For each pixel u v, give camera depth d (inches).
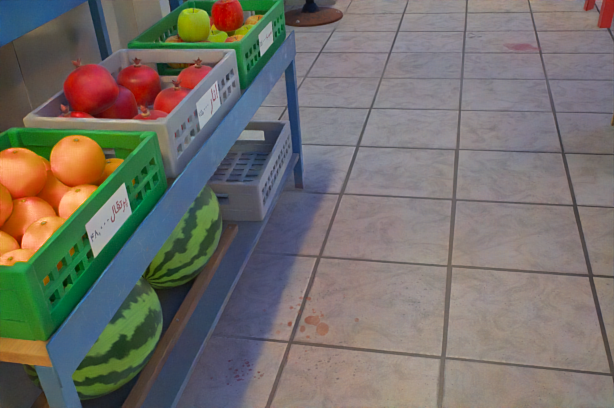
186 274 51.63
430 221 68.46
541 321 54.54
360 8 140.10
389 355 52.38
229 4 60.23
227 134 49.89
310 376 51.04
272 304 58.77
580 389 48.11
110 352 40.17
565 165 76.68
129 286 36.10
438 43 117.06
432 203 71.50
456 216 68.99
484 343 52.83
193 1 66.83
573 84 96.99
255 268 63.58
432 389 49.08
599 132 83.08
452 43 116.55
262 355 53.35
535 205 69.76
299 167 74.62
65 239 31.09
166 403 43.63
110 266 33.99
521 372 49.90
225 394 50.05
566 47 110.83
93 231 33.39
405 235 66.55
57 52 67.33
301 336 54.99
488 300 57.27
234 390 50.34
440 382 49.74
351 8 140.59
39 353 29.60
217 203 54.57
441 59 109.87
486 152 80.64
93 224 33.36
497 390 48.57
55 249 30.36
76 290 32.24
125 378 42.05
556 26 120.67
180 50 53.21
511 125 86.58
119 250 36.15
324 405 48.48
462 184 74.47
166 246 49.96
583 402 47.08
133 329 41.55
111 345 40.21
